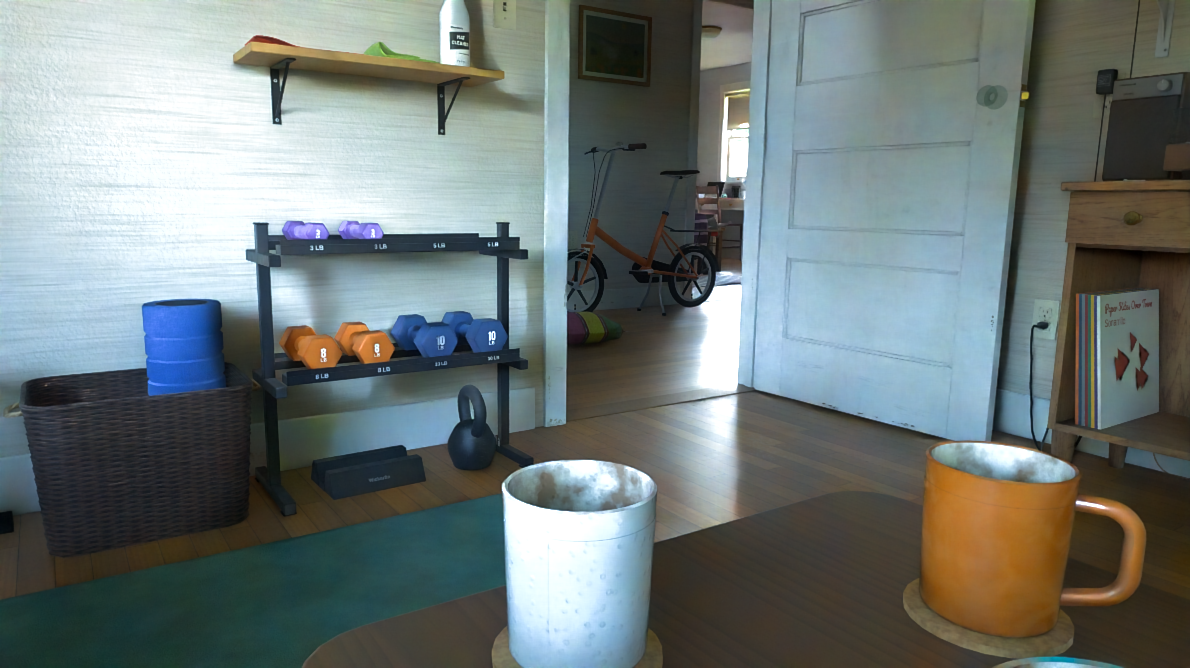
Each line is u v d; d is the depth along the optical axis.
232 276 1.893
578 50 4.762
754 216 2.907
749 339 2.978
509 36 2.200
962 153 2.237
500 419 2.141
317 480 1.908
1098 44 2.159
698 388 2.981
